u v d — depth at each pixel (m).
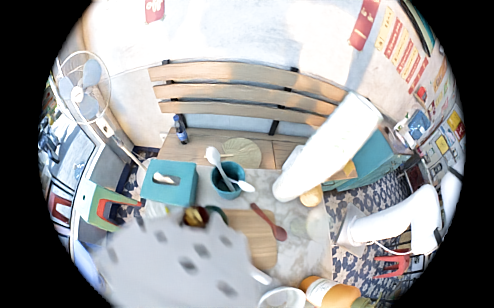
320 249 0.247
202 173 0.363
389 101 0.590
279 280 0.188
